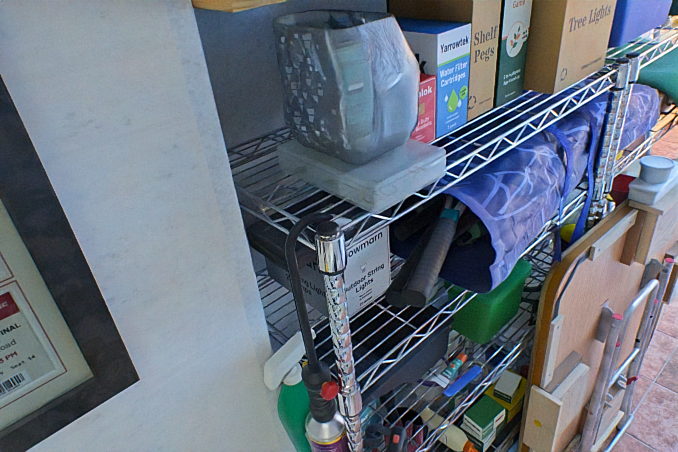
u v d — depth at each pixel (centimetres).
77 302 49.5
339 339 62.9
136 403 63.1
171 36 50.5
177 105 53.4
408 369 102.4
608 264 125.1
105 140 49.5
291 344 74.3
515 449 145.9
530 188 85.2
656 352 226.6
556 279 106.6
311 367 68.1
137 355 60.7
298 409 77.3
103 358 53.6
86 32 45.2
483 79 79.8
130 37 47.9
